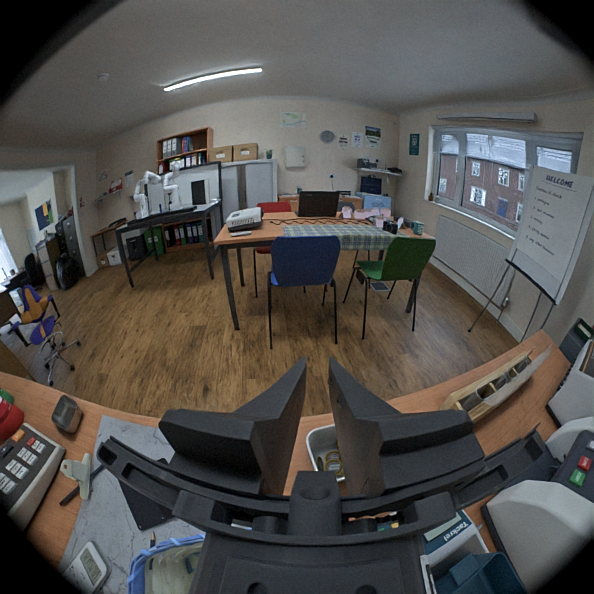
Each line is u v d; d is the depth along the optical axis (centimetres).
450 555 6.6
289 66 136.4
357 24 51.6
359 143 309.9
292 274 128.9
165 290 217.5
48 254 172.9
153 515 12.3
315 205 175.8
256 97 235.3
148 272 258.4
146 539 8.4
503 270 163.9
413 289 180.6
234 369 136.0
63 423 16.9
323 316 187.5
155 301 198.3
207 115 236.7
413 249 128.4
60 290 213.9
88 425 20.8
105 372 111.3
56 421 15.5
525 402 28.0
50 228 188.7
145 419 28.3
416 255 132.6
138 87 84.6
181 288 221.7
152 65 61.6
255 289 207.4
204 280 237.4
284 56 110.8
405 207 348.2
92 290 215.2
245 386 125.3
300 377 9.7
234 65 115.5
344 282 239.1
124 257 200.2
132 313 178.1
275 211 219.4
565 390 18.4
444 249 258.8
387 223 151.0
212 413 5.2
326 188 348.3
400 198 357.7
